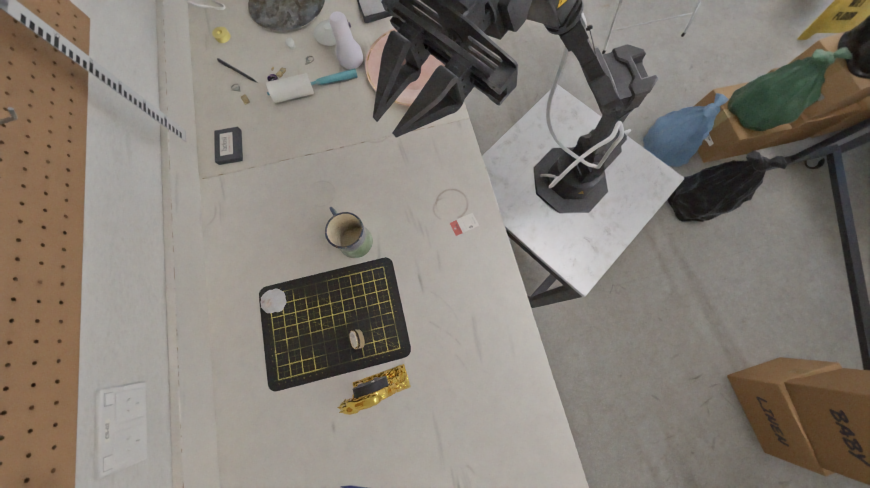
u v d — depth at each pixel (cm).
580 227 91.3
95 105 58.2
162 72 76.5
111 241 54.9
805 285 161.2
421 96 30.3
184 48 86.5
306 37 90.2
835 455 114.2
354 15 92.2
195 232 73.0
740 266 163.8
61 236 45.3
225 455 63.7
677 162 173.9
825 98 148.0
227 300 71.5
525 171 95.9
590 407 147.3
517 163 96.6
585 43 41.8
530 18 40.1
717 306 158.7
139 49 72.6
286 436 64.5
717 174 145.9
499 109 188.4
